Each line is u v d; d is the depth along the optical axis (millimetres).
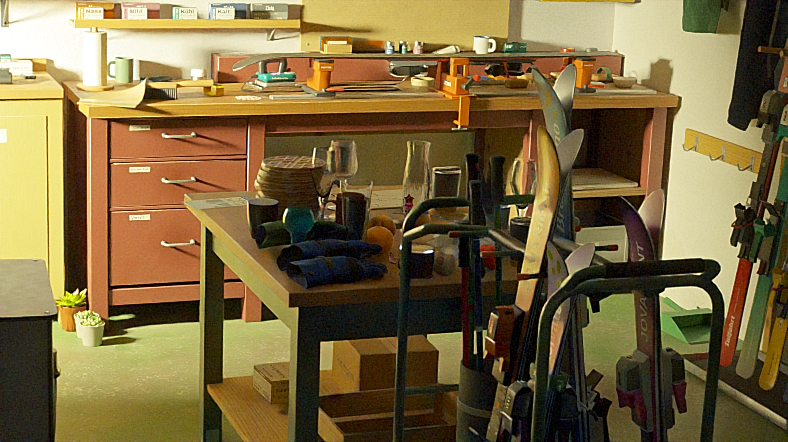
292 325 3729
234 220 4291
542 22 6700
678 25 6310
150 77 6118
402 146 6609
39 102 5581
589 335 5947
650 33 6526
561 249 3372
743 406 5221
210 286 4588
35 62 5977
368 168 6579
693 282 2997
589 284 2920
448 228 3461
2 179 5597
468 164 3559
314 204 4160
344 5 6352
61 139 5639
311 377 3732
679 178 6356
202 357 4650
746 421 5079
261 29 6277
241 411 4442
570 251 3323
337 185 6296
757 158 5777
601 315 6218
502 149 6475
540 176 3201
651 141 6360
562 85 3349
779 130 5338
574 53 6233
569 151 3158
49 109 5599
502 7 6596
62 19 5994
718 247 6099
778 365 5326
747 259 5520
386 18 6428
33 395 3017
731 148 5941
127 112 5533
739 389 5358
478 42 6522
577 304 3440
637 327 3141
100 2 5998
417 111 5920
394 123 5961
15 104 5553
